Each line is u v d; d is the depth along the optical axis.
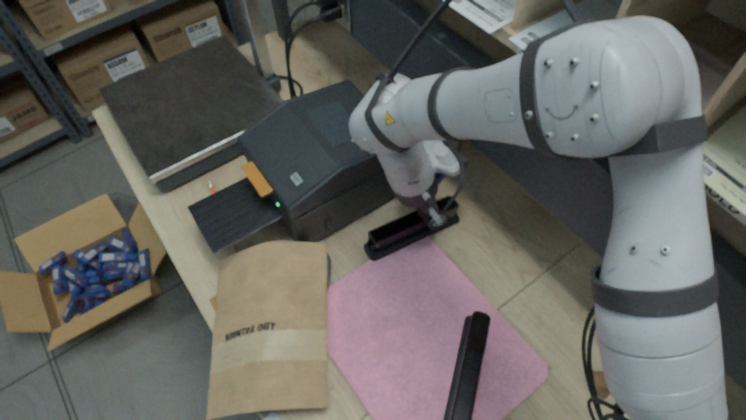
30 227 1.965
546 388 0.755
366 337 0.797
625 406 0.362
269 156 0.821
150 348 1.683
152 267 1.713
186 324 1.734
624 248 0.359
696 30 0.577
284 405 0.691
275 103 1.016
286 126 0.836
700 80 0.522
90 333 1.710
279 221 0.931
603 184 0.601
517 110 0.347
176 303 1.780
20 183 2.097
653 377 0.334
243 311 0.782
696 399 0.328
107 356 1.664
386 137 0.555
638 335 0.334
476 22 0.575
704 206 0.332
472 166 1.011
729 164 0.453
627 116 0.284
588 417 0.729
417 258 0.882
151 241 1.726
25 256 1.704
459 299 0.836
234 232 0.821
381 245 0.851
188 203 0.955
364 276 0.861
